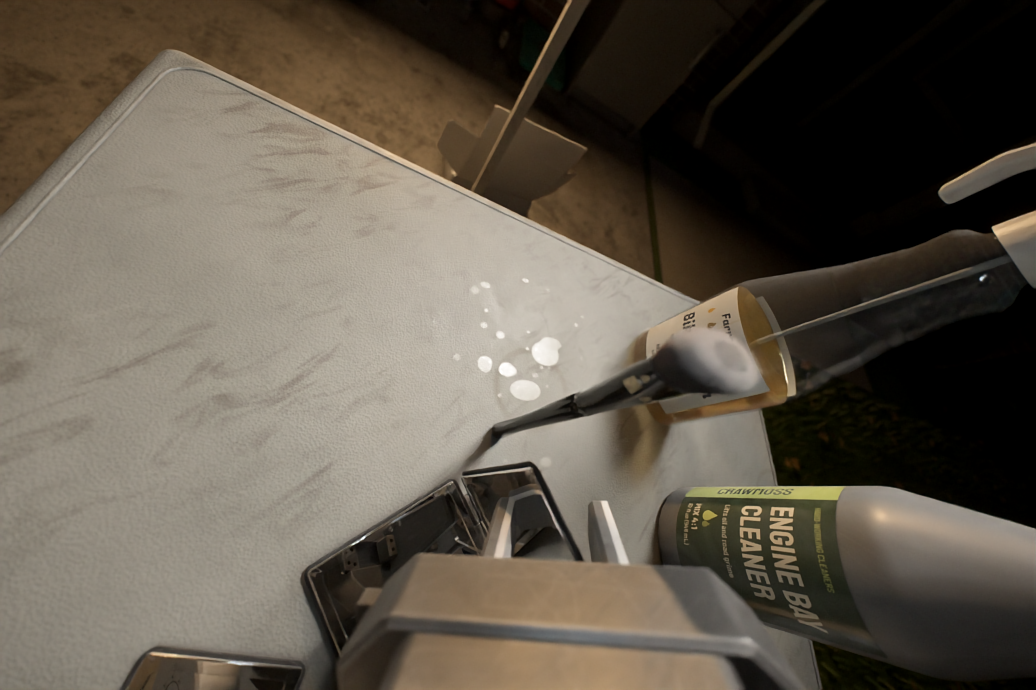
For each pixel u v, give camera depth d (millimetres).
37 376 148
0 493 134
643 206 1916
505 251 302
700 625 85
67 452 145
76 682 127
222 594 152
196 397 171
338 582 170
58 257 164
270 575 162
